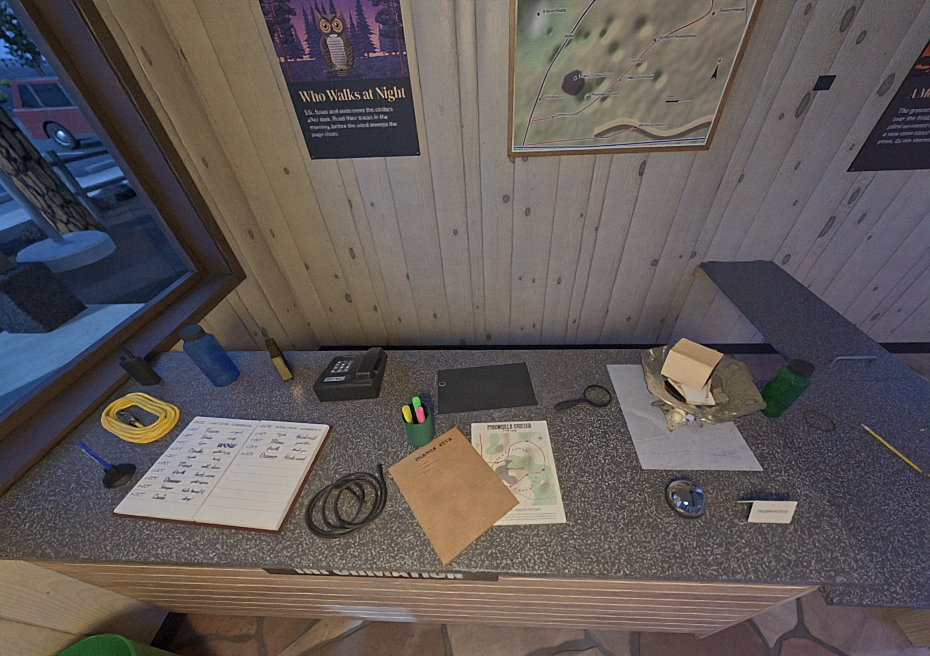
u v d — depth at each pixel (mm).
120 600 1188
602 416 1000
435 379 1138
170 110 1383
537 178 1720
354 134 1609
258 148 1676
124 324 1332
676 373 880
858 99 1462
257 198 1840
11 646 921
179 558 762
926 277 2002
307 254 2052
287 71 1461
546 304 2230
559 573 712
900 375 1272
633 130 1557
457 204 1821
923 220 1787
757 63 1396
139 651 954
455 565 729
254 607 1235
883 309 2159
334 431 999
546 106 1509
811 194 1725
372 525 798
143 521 827
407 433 925
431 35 1377
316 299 2272
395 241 1975
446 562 730
